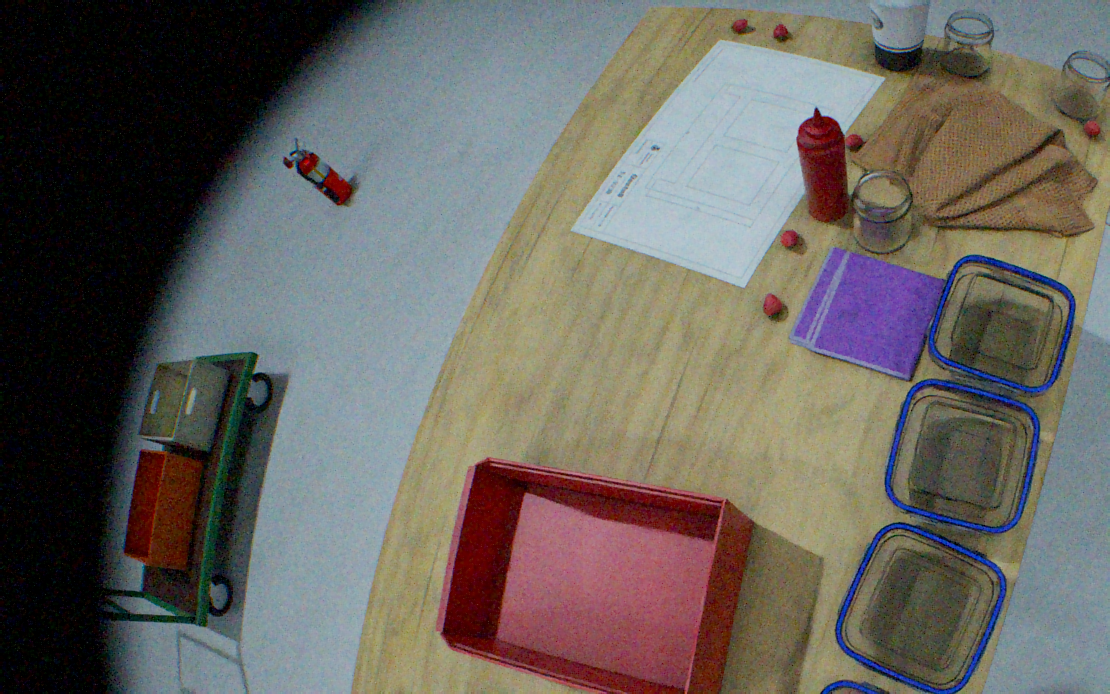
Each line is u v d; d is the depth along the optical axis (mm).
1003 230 834
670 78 854
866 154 833
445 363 825
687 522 805
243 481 1813
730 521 693
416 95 1916
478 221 1864
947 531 810
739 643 802
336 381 1832
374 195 1882
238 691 1764
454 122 1899
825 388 820
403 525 811
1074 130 846
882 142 833
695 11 865
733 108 847
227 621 1780
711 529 805
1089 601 1788
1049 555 1795
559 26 1927
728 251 831
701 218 835
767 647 802
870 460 815
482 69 1917
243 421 1828
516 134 1888
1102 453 1812
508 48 1923
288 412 1827
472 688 798
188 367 1476
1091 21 1919
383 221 1872
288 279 1865
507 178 1874
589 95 854
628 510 806
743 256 831
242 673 1768
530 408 820
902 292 820
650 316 827
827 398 819
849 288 820
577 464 815
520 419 819
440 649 801
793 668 800
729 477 814
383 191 1882
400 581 806
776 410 818
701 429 817
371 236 1869
